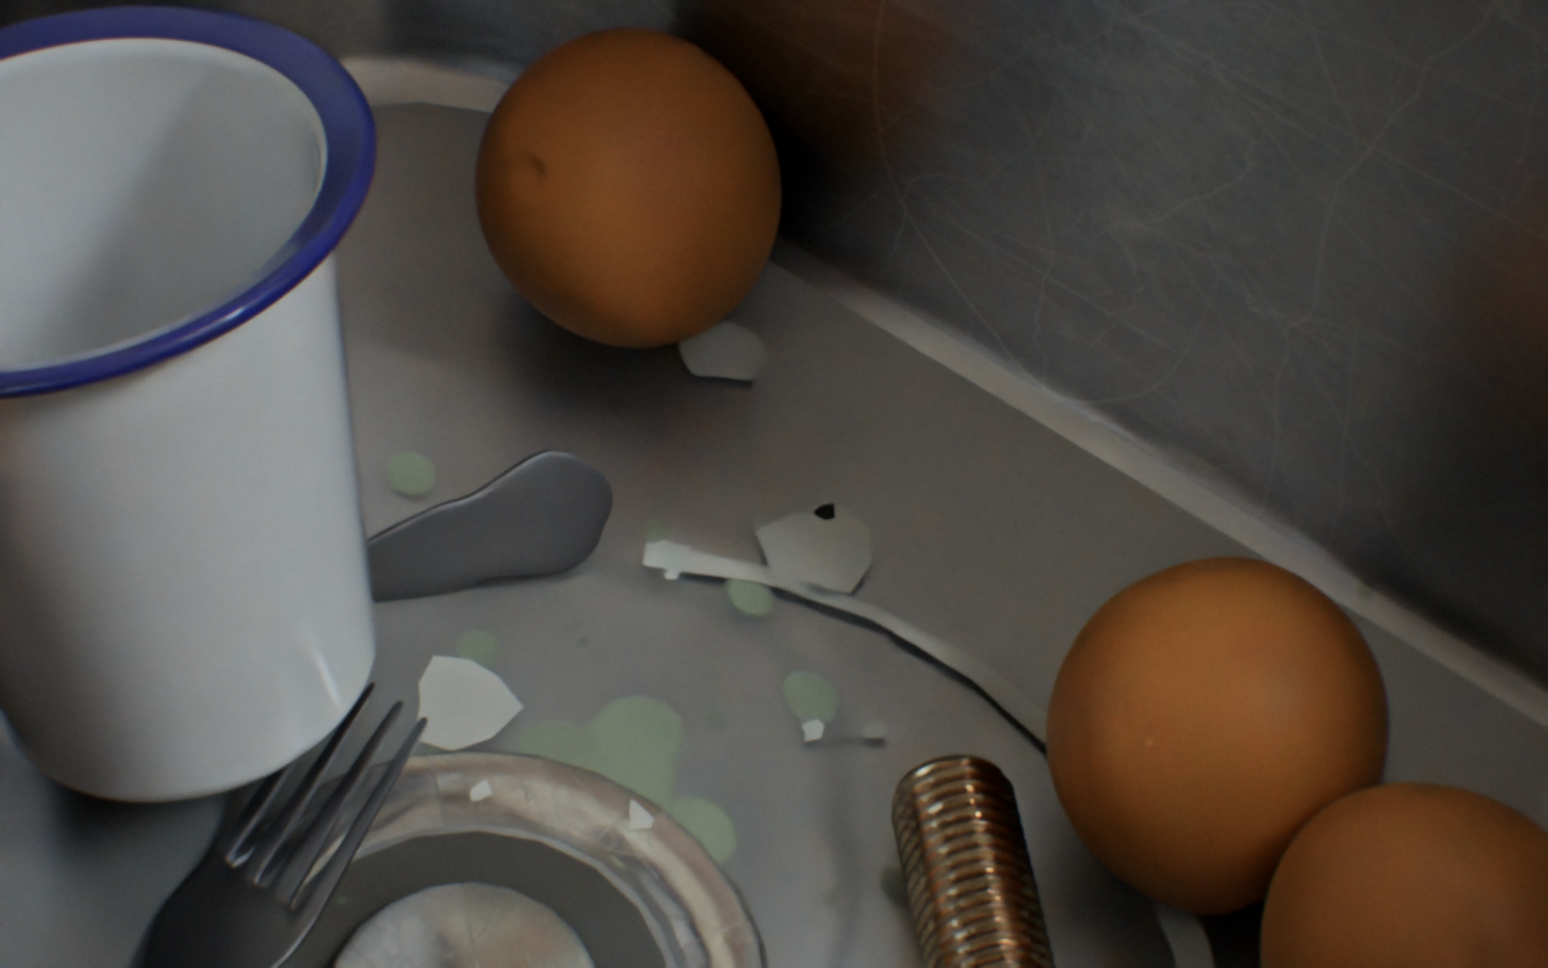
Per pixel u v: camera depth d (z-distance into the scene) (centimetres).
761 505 67.3
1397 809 58.1
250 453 57.2
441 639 65.7
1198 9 60.7
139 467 56.2
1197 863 60.0
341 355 59.0
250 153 60.5
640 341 67.2
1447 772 64.2
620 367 69.0
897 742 64.5
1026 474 67.7
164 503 56.8
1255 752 59.3
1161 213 64.1
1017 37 63.7
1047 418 68.3
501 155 66.6
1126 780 59.7
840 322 69.6
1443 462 63.4
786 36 67.4
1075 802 60.6
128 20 60.5
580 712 64.9
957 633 65.8
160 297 62.8
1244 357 64.9
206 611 58.4
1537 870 57.4
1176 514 67.2
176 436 56.2
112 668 58.8
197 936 62.2
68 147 61.2
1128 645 60.2
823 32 66.7
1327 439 64.9
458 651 65.6
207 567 57.9
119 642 58.5
